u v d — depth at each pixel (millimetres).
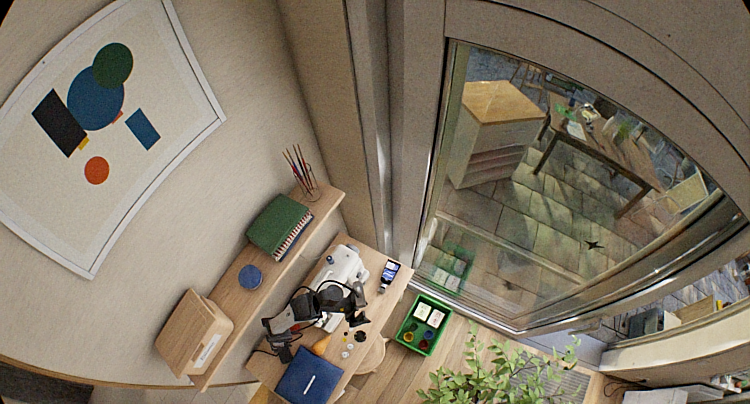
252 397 1450
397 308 1862
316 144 933
